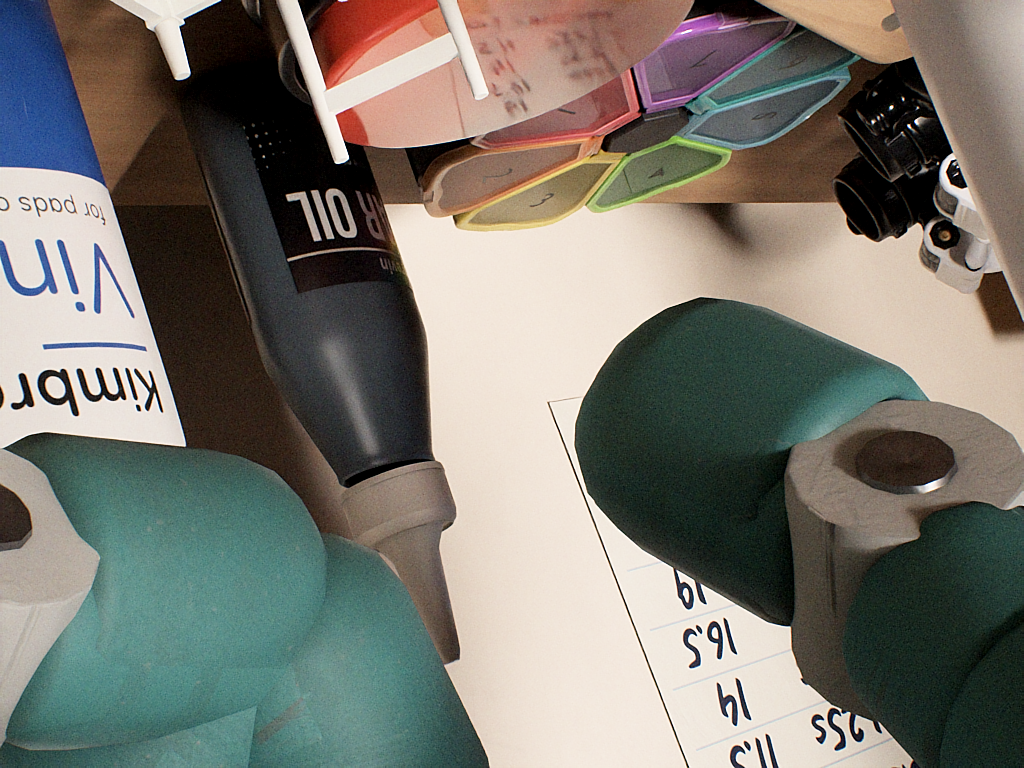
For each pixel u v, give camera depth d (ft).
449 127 1.380
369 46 1.214
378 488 1.454
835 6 1.463
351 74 1.242
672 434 0.494
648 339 0.510
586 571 2.126
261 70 1.500
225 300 1.938
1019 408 2.854
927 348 2.753
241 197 1.473
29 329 1.070
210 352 1.900
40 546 0.421
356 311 1.464
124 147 1.575
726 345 0.500
